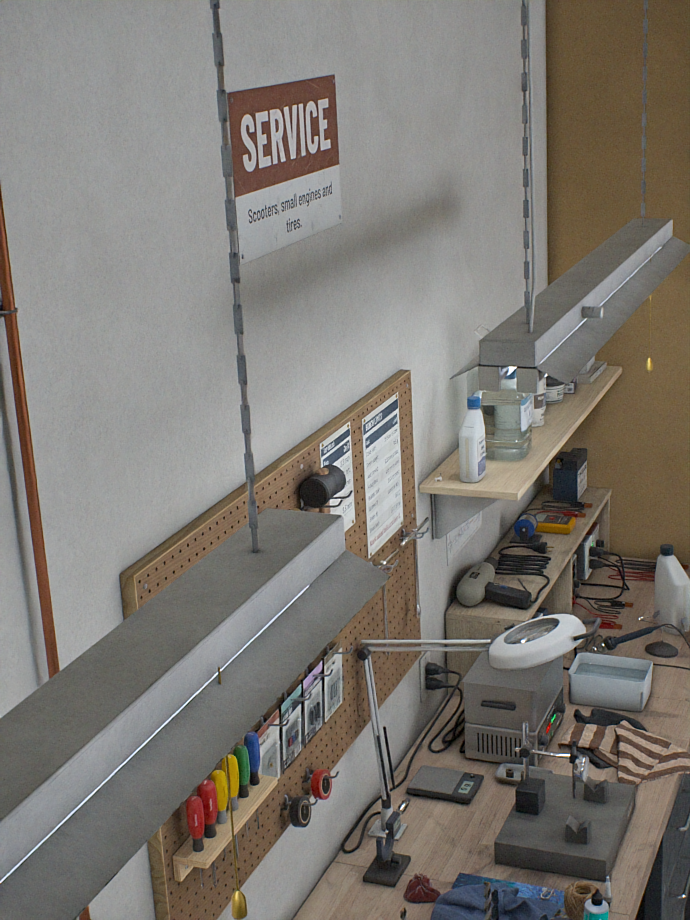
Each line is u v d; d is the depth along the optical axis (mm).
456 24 3389
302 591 1433
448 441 3554
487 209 3729
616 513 4519
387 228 3053
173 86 2161
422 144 3223
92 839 1019
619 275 2731
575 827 2926
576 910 2736
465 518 3444
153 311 2151
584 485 4410
